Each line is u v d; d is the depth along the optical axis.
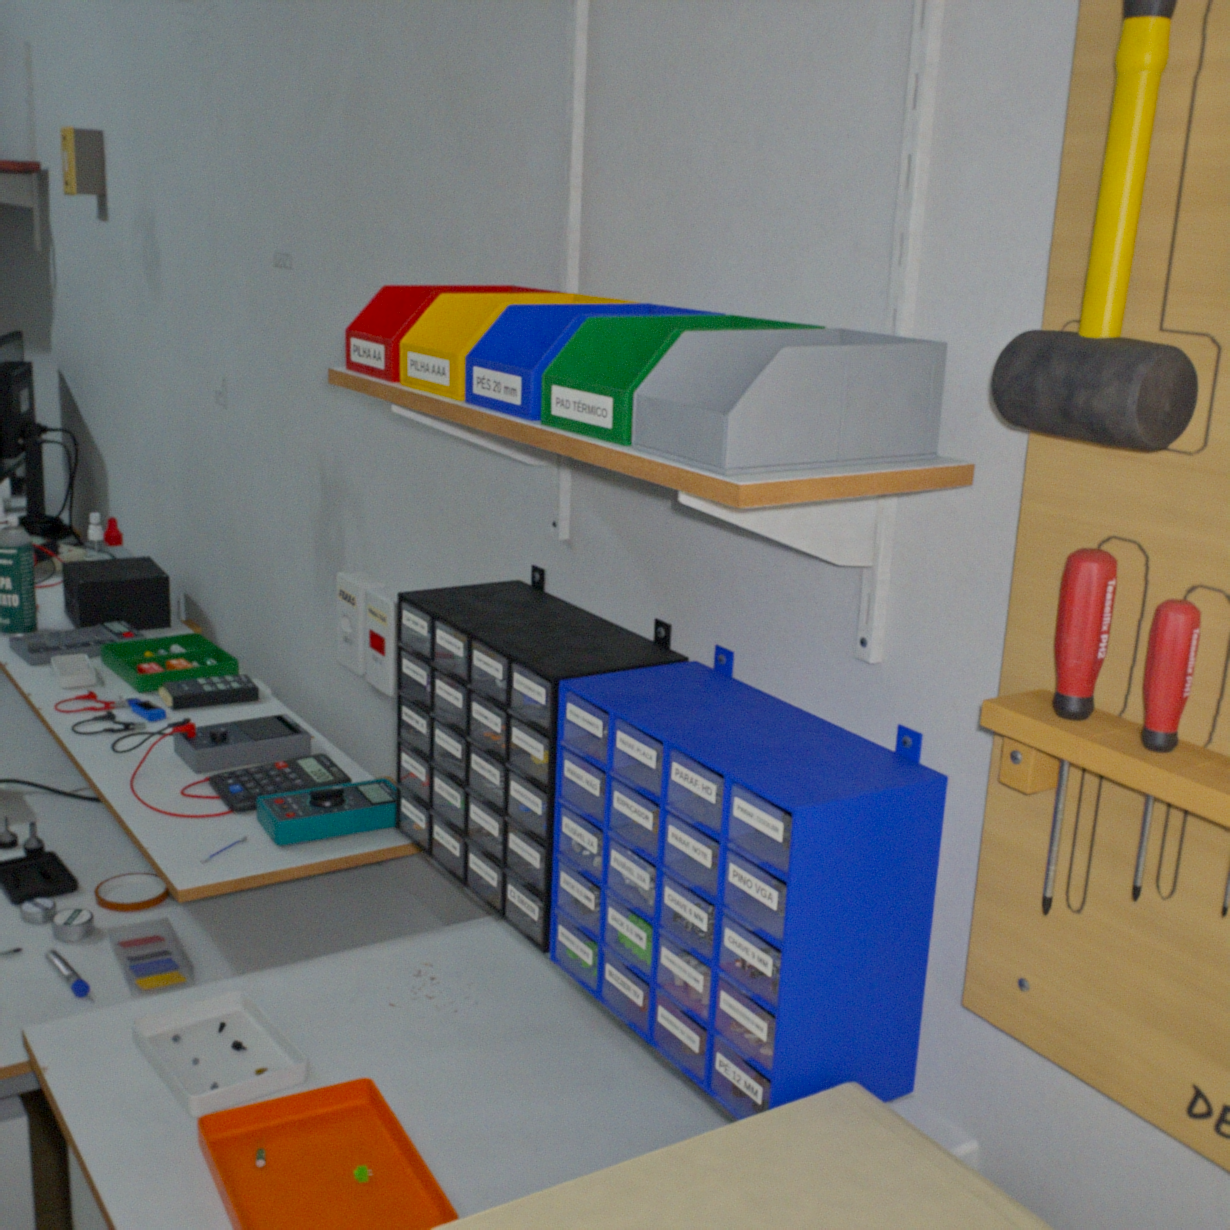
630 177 1.279
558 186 1.378
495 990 1.487
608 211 1.313
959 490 0.994
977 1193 0.920
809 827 0.968
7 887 1.804
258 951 1.685
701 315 1.112
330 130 1.803
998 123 0.933
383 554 1.805
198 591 2.455
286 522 2.074
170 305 2.417
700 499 0.959
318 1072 1.333
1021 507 0.911
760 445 0.890
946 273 0.983
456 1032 1.408
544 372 1.046
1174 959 0.852
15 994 1.572
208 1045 1.362
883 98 1.015
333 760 1.862
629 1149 1.244
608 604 1.383
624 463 0.960
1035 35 0.901
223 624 2.362
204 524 2.390
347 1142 1.231
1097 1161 0.955
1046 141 0.903
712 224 1.189
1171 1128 0.866
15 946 1.671
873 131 1.026
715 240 1.188
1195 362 0.798
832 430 0.917
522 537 1.508
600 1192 0.902
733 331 0.984
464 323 1.265
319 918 1.769
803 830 0.965
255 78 1.993
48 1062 1.329
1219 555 0.799
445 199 1.570
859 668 1.098
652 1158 0.937
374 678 1.784
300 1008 1.437
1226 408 0.786
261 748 1.835
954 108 0.962
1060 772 0.870
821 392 0.905
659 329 1.093
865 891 1.012
